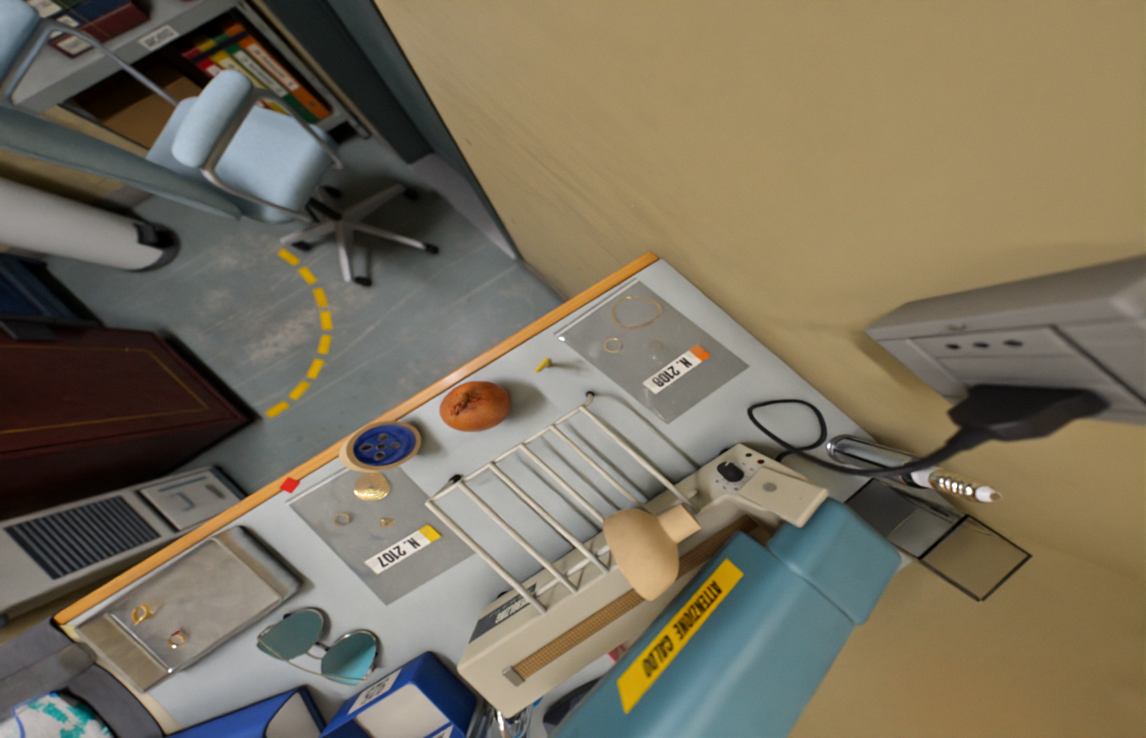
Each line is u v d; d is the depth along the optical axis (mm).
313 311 1219
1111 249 101
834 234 167
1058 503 210
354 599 292
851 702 241
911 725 215
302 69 971
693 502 246
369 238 1237
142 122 907
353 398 1197
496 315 1218
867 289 180
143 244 1158
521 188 485
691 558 227
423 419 302
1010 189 106
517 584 228
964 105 99
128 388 934
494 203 715
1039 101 88
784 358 321
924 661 238
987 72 91
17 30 556
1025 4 78
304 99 1050
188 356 1206
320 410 1194
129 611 287
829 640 146
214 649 289
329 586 293
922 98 104
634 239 346
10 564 703
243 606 288
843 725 232
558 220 483
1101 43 75
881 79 107
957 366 142
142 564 294
